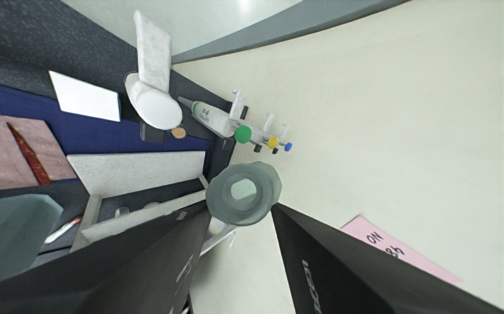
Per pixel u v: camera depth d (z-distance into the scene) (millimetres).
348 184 179
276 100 263
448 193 131
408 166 144
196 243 72
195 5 802
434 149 135
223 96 411
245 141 97
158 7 714
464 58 128
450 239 132
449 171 130
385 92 156
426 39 140
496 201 119
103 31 185
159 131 67
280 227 83
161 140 70
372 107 163
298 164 230
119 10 647
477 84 124
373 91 162
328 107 195
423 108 139
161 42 53
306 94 219
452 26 133
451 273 134
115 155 243
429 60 138
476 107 123
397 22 153
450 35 133
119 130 240
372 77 163
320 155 204
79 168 224
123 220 222
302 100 224
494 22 122
